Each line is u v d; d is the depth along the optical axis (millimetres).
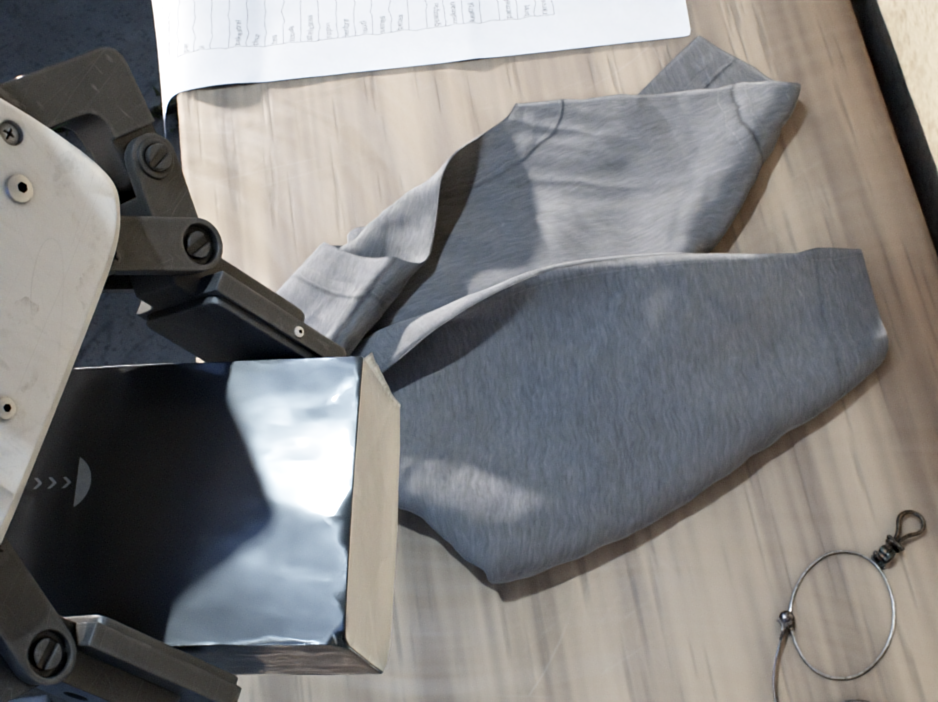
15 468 299
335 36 733
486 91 711
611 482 594
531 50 718
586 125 692
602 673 581
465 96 711
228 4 746
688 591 592
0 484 296
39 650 305
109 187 324
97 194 321
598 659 584
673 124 686
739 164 662
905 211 660
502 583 601
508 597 598
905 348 631
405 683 587
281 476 344
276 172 701
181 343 370
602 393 607
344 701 586
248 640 332
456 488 595
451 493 594
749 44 708
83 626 314
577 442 601
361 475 347
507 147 692
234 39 736
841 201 665
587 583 598
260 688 591
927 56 660
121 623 316
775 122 671
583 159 683
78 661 315
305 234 684
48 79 334
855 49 701
